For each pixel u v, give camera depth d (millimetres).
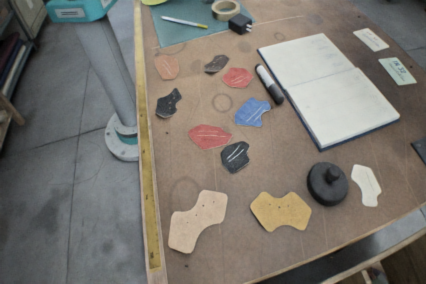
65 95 1942
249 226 401
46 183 1461
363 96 534
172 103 577
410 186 414
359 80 565
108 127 1634
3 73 1830
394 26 2243
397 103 533
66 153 1590
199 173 465
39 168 1531
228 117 542
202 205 428
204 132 520
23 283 1104
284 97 566
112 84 1239
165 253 384
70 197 1396
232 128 523
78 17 918
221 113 551
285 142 493
